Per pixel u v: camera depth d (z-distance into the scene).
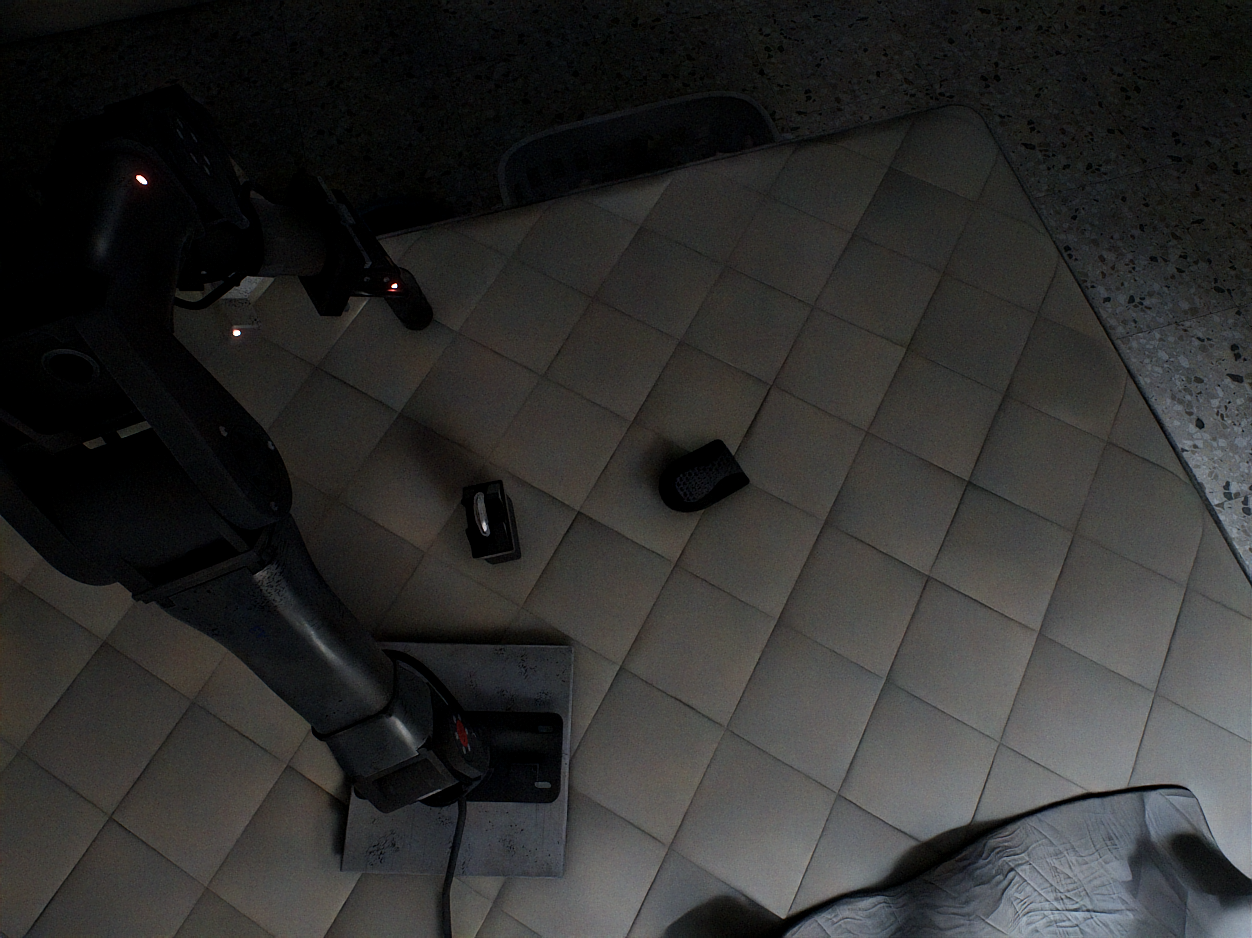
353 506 0.633
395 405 0.666
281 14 1.618
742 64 1.556
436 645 0.580
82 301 0.230
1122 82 1.530
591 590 0.607
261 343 0.689
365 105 1.526
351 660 0.354
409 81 1.548
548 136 1.167
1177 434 1.260
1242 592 0.604
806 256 0.717
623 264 0.715
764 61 1.558
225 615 0.303
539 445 0.651
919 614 0.598
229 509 0.271
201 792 0.557
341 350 0.685
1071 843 0.536
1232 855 0.536
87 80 1.556
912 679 0.580
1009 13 1.600
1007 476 0.638
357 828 0.536
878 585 0.606
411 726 0.396
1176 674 0.580
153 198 0.332
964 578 0.607
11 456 0.260
